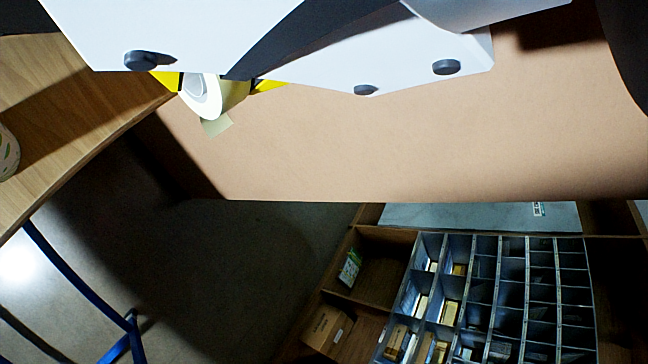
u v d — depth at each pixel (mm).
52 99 132
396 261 1862
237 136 386
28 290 485
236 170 487
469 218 1346
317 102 251
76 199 656
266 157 388
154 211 900
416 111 200
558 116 128
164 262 916
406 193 284
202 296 1036
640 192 111
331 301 1661
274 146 353
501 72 136
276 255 1405
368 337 1472
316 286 1657
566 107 120
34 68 116
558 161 149
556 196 169
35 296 500
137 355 510
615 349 579
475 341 968
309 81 56
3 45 93
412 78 52
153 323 838
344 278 1726
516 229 1095
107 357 543
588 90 103
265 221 1358
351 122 249
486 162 194
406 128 219
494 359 820
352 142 269
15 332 420
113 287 735
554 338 677
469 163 206
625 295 666
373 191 314
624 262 721
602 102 100
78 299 621
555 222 964
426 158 231
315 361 1502
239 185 538
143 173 868
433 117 195
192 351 952
